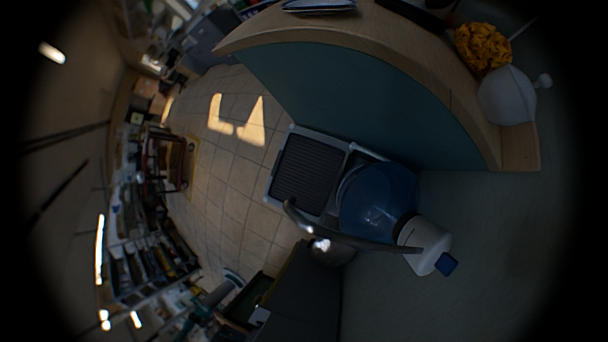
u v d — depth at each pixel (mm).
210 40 481
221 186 1149
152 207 1471
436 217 183
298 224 99
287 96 298
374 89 141
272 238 1040
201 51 710
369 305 192
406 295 102
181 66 736
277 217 1026
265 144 1042
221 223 1169
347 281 496
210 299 524
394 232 166
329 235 91
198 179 1246
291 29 69
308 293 411
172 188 1504
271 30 72
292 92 267
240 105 1106
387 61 71
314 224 96
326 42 84
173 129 1539
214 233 1210
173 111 1643
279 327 157
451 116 57
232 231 1136
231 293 1291
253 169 1066
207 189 1205
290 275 530
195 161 1261
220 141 1153
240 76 1128
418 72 52
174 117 1577
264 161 1044
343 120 329
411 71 59
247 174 1079
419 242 88
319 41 85
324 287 474
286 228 1012
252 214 1075
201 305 328
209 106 1226
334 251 555
